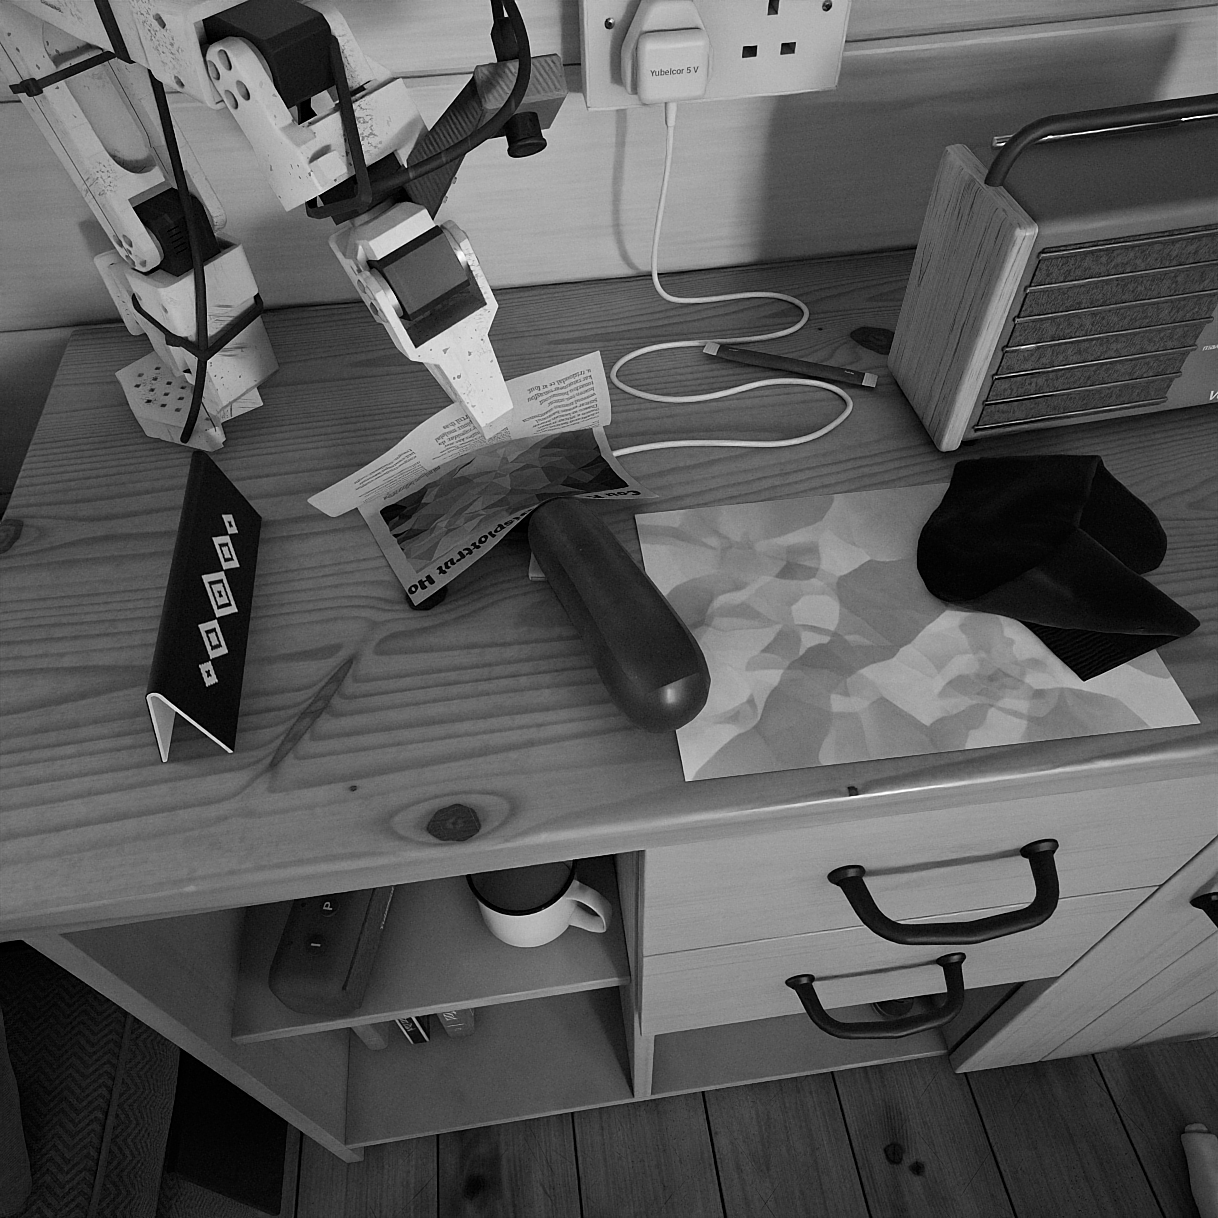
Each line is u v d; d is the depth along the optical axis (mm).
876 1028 635
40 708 448
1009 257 444
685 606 478
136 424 577
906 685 445
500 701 445
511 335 628
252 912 753
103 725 441
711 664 455
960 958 661
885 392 583
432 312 411
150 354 595
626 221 635
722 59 534
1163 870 582
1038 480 511
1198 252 465
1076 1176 1010
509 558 502
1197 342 515
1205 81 619
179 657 410
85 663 464
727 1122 1045
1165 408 551
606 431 565
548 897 751
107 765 428
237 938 729
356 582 494
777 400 580
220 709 429
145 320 540
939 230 499
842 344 614
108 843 404
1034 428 543
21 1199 641
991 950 668
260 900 408
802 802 410
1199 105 445
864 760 421
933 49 577
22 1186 643
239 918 737
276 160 349
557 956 725
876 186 641
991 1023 895
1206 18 588
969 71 591
